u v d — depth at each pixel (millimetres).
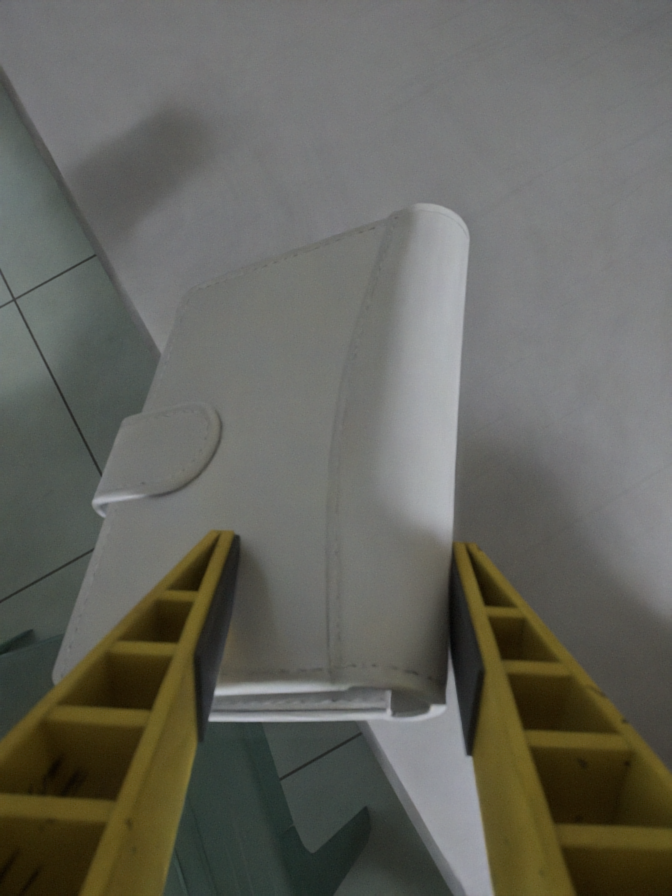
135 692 98
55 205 858
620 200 276
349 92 289
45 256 848
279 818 498
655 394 263
